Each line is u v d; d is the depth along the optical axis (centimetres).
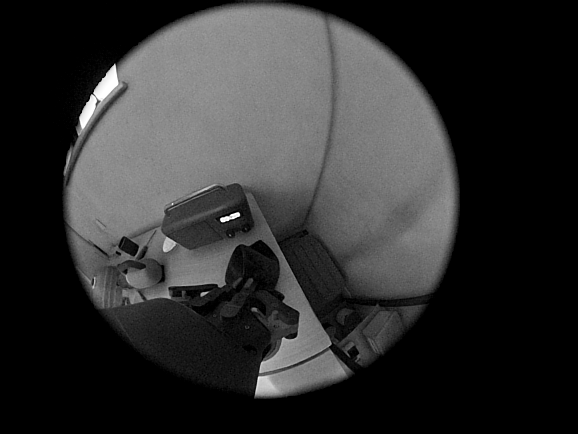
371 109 15.7
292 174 52.5
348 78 14.3
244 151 35.5
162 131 18.6
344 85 18.3
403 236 15.6
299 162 48.6
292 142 39.6
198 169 32.7
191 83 13.3
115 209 19.2
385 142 17.4
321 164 55.8
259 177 46.1
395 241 19.4
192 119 21.1
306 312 13.6
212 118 23.6
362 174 33.5
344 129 32.6
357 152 31.9
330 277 57.0
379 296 19.9
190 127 22.5
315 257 72.2
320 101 28.3
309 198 76.6
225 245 29.4
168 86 10.4
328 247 74.9
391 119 10.6
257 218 35.6
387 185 22.3
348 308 39.6
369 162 27.9
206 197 23.1
